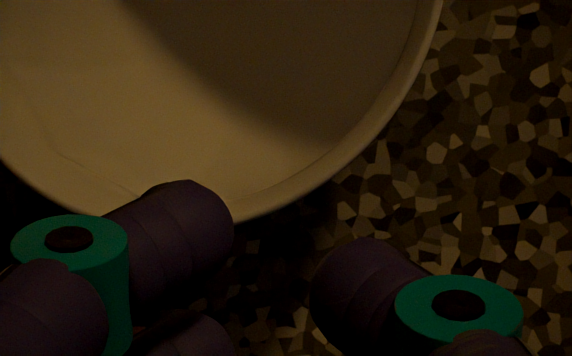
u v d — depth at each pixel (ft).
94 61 0.936
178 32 0.971
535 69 0.955
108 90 0.931
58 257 0.475
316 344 0.974
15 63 0.874
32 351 0.432
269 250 0.991
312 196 0.987
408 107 0.975
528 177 0.948
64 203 0.783
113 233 0.492
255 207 0.757
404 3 0.870
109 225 0.498
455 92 0.968
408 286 0.515
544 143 0.947
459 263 0.954
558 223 0.939
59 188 0.792
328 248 0.979
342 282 0.534
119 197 0.799
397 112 0.977
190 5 0.973
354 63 0.917
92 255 0.477
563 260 0.935
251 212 0.754
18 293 0.448
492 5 0.968
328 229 0.981
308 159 0.877
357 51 0.919
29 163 0.801
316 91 0.934
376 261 0.534
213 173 0.902
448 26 0.974
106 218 0.507
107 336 0.475
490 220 0.951
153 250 0.499
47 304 0.449
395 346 0.503
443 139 0.966
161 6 0.967
